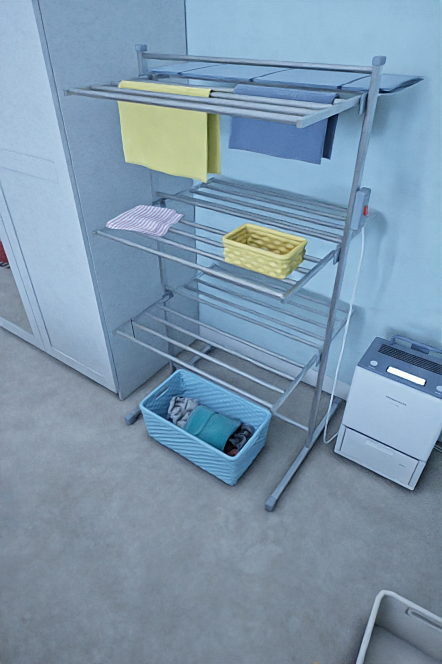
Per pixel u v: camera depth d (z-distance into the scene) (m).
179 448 1.682
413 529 1.466
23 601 1.295
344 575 1.350
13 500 1.562
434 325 1.526
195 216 1.920
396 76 1.124
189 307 2.142
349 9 1.195
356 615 1.260
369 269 1.562
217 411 1.822
